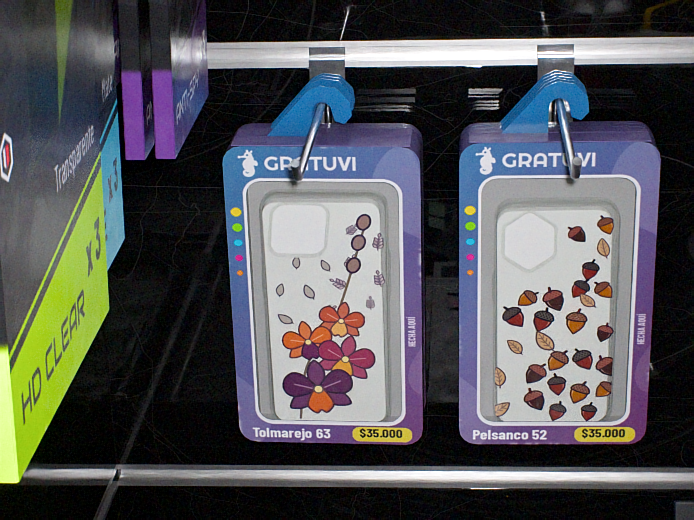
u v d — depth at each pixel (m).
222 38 0.985
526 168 0.944
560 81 0.938
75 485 0.982
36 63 0.373
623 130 0.952
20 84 0.360
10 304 0.357
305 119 0.952
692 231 1.010
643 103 0.983
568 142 0.855
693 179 0.998
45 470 0.912
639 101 0.982
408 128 0.974
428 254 1.027
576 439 1.015
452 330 1.045
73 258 0.415
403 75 0.986
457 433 1.072
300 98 0.947
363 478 1.095
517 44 0.974
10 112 0.353
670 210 1.006
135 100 0.677
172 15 0.671
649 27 0.965
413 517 1.098
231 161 0.952
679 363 1.044
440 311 1.041
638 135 0.942
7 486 0.836
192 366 1.067
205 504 1.104
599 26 0.967
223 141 1.009
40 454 0.901
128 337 1.062
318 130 0.970
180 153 1.013
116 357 1.068
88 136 0.428
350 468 1.087
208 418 1.080
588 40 0.971
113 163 0.576
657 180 0.943
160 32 0.666
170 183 1.021
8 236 0.354
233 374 1.067
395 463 1.083
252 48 0.996
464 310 0.982
